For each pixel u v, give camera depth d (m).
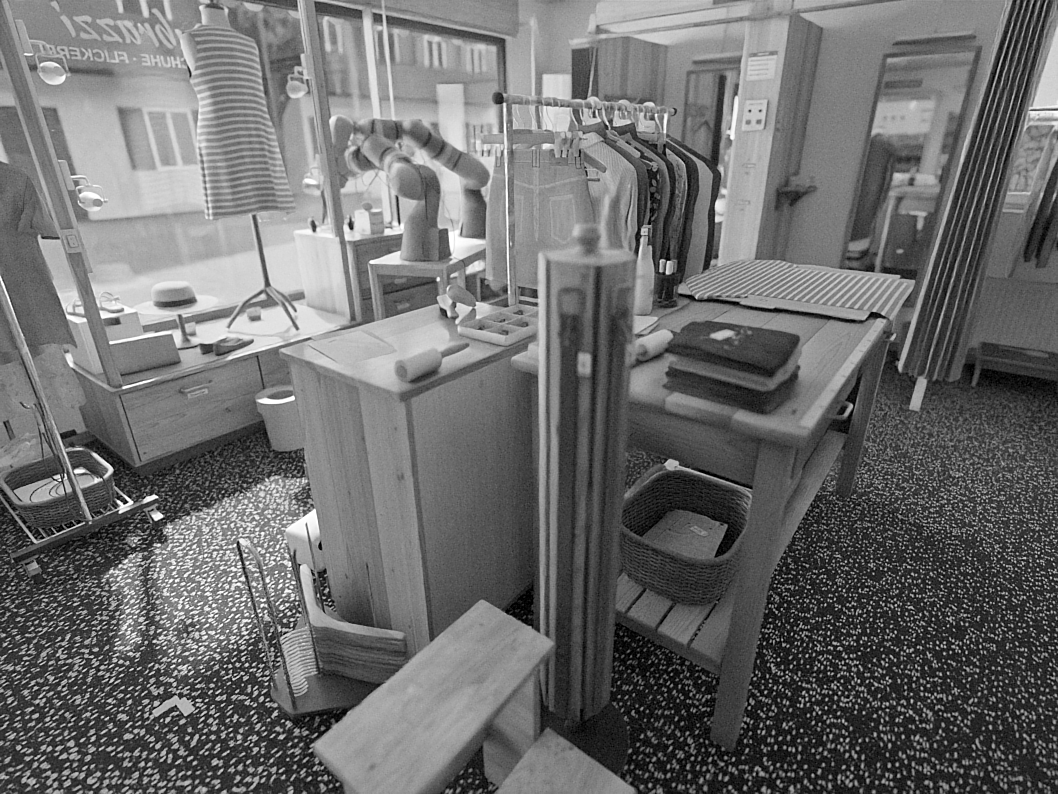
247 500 2.411
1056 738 1.421
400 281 3.434
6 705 1.534
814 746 1.408
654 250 2.087
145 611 1.840
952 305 2.846
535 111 4.992
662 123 4.533
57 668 1.642
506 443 1.531
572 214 1.760
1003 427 2.950
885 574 1.962
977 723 1.459
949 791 1.308
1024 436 2.859
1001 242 3.504
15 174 1.929
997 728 1.446
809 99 3.837
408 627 1.518
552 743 1.163
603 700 1.315
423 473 1.300
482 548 1.559
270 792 1.321
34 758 1.400
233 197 2.776
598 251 0.950
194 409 2.655
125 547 2.135
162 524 2.263
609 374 0.973
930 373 3.002
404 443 1.250
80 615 1.827
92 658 1.673
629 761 1.379
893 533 2.166
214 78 2.584
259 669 1.632
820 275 2.070
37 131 2.020
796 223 4.171
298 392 1.476
